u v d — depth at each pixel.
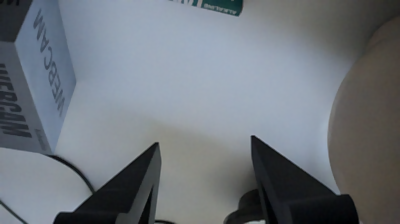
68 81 0.474
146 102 0.507
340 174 0.355
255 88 0.470
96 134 0.561
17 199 0.714
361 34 0.404
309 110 0.482
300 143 0.523
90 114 0.535
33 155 0.615
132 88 0.494
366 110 0.331
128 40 0.446
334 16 0.394
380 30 0.389
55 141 0.460
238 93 0.478
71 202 0.695
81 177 0.630
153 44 0.445
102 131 0.556
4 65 0.372
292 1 0.389
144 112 0.520
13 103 0.407
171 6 0.410
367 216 0.346
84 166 0.617
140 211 0.209
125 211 0.194
